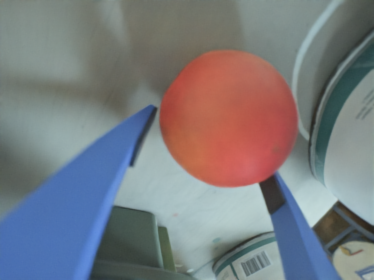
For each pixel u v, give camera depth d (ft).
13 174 0.275
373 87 0.235
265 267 0.498
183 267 0.620
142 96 0.264
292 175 0.455
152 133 0.304
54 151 0.276
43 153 0.271
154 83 0.256
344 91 0.269
